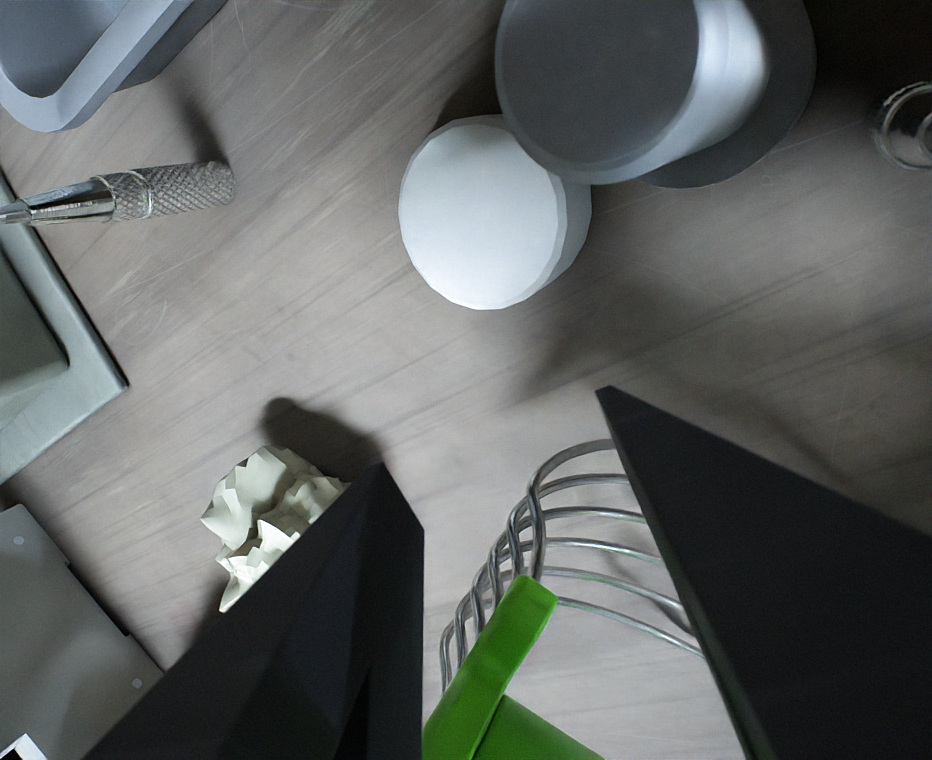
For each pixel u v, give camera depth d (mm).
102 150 175
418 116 134
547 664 168
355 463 174
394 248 147
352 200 147
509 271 120
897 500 119
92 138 175
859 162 105
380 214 145
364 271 152
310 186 151
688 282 122
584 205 121
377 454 169
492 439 152
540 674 170
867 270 109
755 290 118
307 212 154
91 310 199
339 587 56
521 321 139
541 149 61
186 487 208
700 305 123
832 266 111
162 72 158
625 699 161
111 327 198
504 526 159
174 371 192
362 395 165
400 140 137
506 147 113
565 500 149
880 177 104
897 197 104
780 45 87
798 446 124
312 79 142
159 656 250
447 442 158
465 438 156
